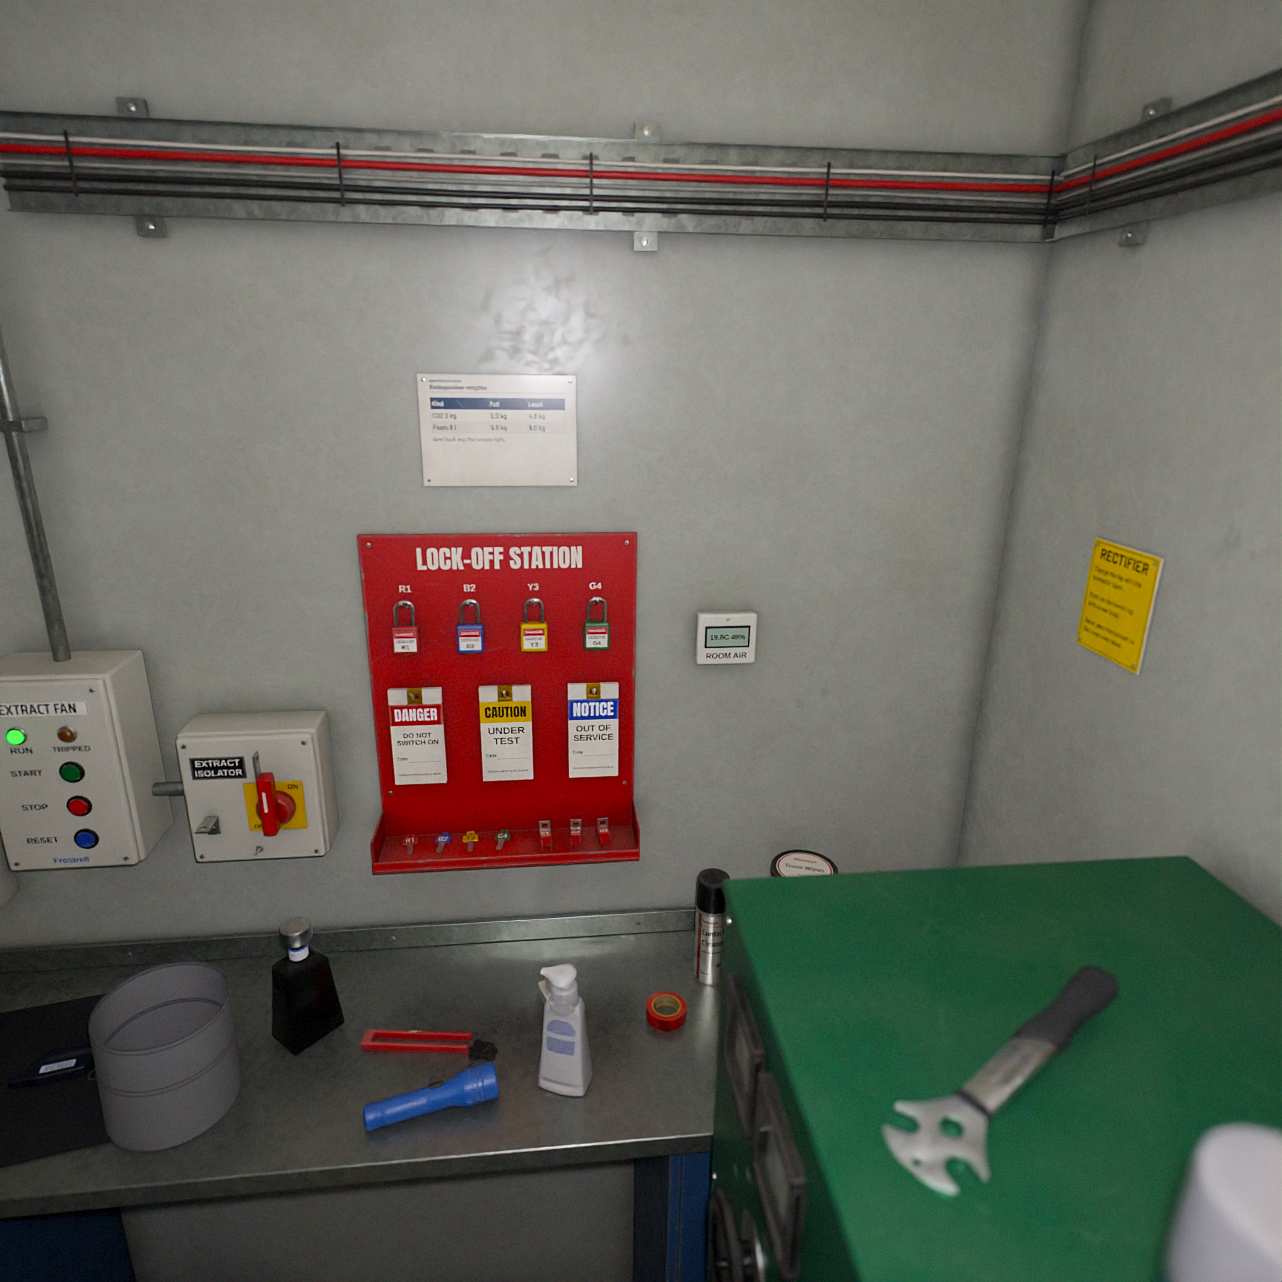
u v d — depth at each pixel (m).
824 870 1.307
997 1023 0.662
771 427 1.182
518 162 1.034
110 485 1.111
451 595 1.201
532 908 1.386
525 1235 1.611
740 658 1.263
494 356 1.112
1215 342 0.870
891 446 1.209
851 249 1.120
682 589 1.242
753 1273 0.745
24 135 0.967
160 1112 1.001
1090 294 1.064
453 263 1.072
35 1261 1.240
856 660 1.309
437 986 1.286
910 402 1.192
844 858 1.422
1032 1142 0.562
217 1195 0.993
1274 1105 0.594
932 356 1.175
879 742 1.359
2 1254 1.167
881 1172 0.540
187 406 1.091
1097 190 1.028
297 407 1.106
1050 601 1.161
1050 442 1.153
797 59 1.044
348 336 1.086
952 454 1.223
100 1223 1.416
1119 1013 0.674
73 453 1.094
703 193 1.067
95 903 1.296
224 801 1.176
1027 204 1.114
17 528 1.115
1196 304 0.894
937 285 1.146
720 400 1.162
